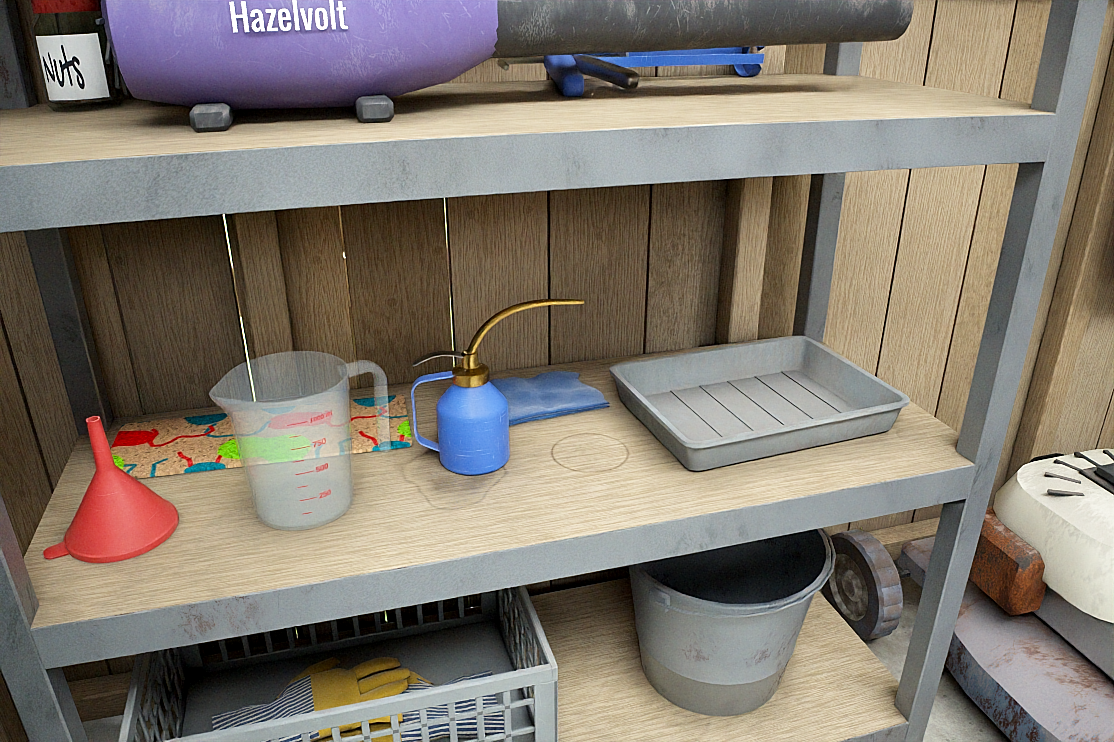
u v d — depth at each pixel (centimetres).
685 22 74.1
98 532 76.3
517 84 95.9
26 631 67.9
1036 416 151.5
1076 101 75.6
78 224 56.6
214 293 104.7
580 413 103.4
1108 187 132.5
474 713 91.3
